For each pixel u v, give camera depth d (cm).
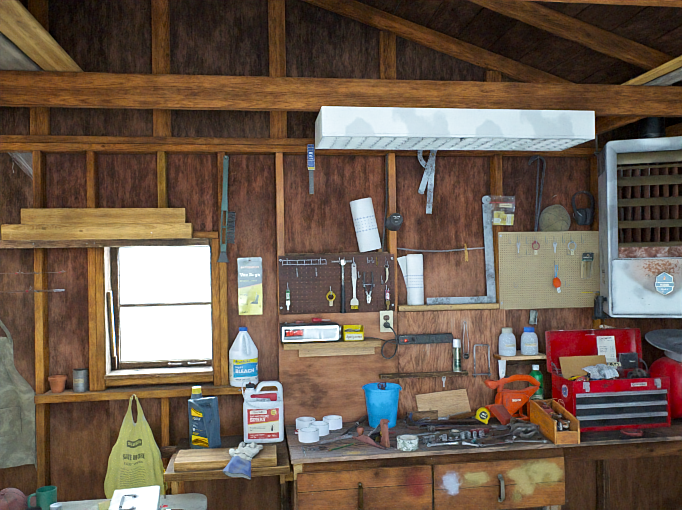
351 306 332.9
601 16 283.1
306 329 319.2
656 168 318.1
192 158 332.9
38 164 313.7
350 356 334.1
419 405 335.0
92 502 279.2
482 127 273.0
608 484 355.2
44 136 314.3
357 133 265.3
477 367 343.9
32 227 304.6
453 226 352.6
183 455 280.8
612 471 365.1
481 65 352.9
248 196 336.8
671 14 265.3
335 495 274.2
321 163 342.4
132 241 311.0
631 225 312.7
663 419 313.6
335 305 343.1
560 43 319.1
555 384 323.4
